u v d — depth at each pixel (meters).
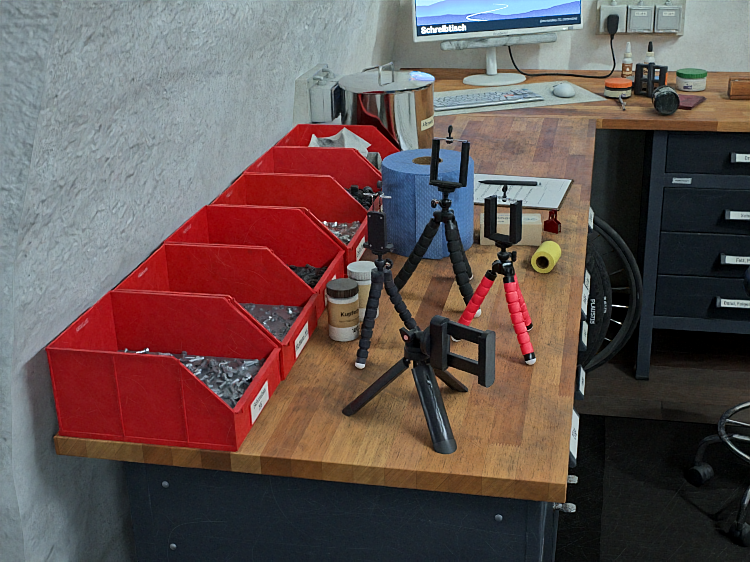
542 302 1.833
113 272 1.675
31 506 1.525
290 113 2.553
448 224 1.784
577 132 2.877
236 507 1.468
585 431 3.045
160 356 1.379
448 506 1.393
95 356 1.404
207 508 1.480
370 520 1.428
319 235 1.927
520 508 1.370
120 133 1.572
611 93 3.217
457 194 2.009
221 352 1.587
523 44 3.450
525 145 2.772
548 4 3.432
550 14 3.442
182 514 1.493
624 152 3.744
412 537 1.424
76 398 1.437
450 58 3.751
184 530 1.504
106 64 1.434
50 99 1.312
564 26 3.465
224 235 1.970
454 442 1.403
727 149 2.998
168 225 1.871
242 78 2.114
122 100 1.534
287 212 1.924
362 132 2.478
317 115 2.579
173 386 1.395
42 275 1.448
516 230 1.579
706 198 3.063
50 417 1.557
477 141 2.823
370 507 1.420
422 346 1.409
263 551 1.488
